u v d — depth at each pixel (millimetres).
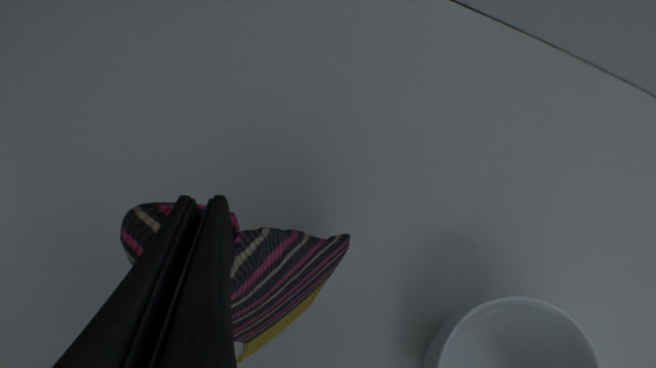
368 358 323
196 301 89
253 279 155
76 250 358
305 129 385
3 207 373
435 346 241
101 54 422
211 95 401
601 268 336
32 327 338
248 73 406
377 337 327
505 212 354
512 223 351
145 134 390
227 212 120
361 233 354
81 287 348
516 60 400
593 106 382
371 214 358
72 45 428
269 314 225
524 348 288
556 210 353
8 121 402
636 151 367
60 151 389
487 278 338
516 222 351
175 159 381
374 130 382
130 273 96
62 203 372
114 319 86
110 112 400
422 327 328
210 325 84
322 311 335
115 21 435
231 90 401
